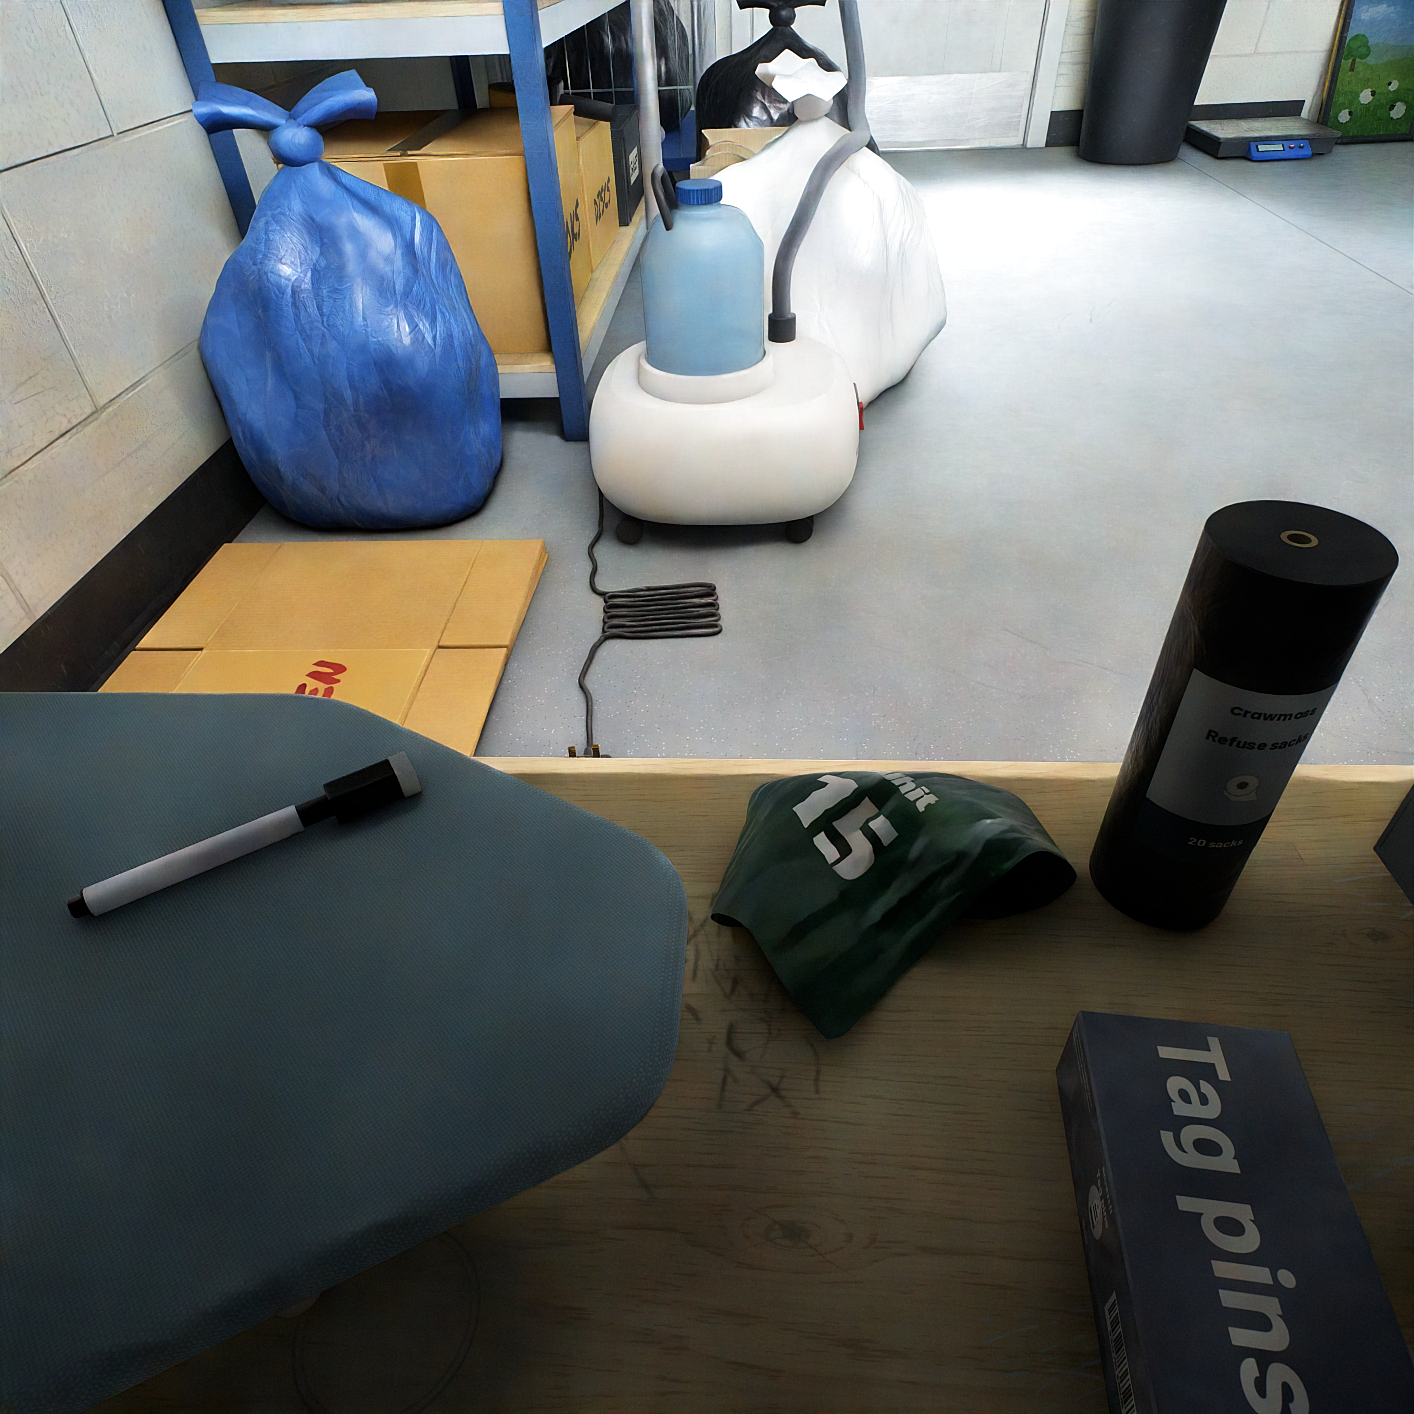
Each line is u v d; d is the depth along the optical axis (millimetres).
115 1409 310
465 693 956
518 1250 341
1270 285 1932
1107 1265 308
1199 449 1371
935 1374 308
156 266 1131
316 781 397
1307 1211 301
